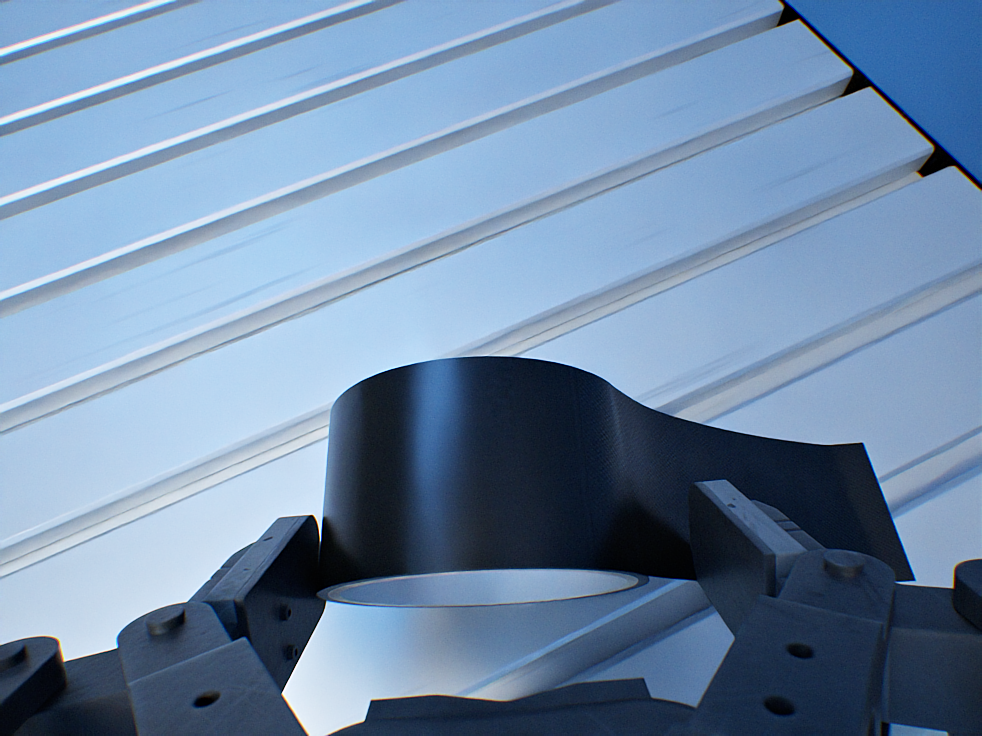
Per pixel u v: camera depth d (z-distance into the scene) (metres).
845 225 0.206
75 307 0.207
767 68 0.239
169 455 0.182
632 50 0.247
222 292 0.206
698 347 0.189
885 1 0.215
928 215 0.206
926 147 0.219
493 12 0.261
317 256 0.211
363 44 0.256
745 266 0.201
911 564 0.160
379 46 0.255
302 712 0.152
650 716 0.061
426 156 0.239
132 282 0.210
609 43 0.250
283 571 0.109
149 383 0.193
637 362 0.188
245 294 0.206
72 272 0.215
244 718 0.057
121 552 0.171
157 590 0.166
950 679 0.077
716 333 0.191
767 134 0.225
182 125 0.241
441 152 0.241
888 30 0.219
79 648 0.161
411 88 0.244
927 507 0.166
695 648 0.154
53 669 0.079
